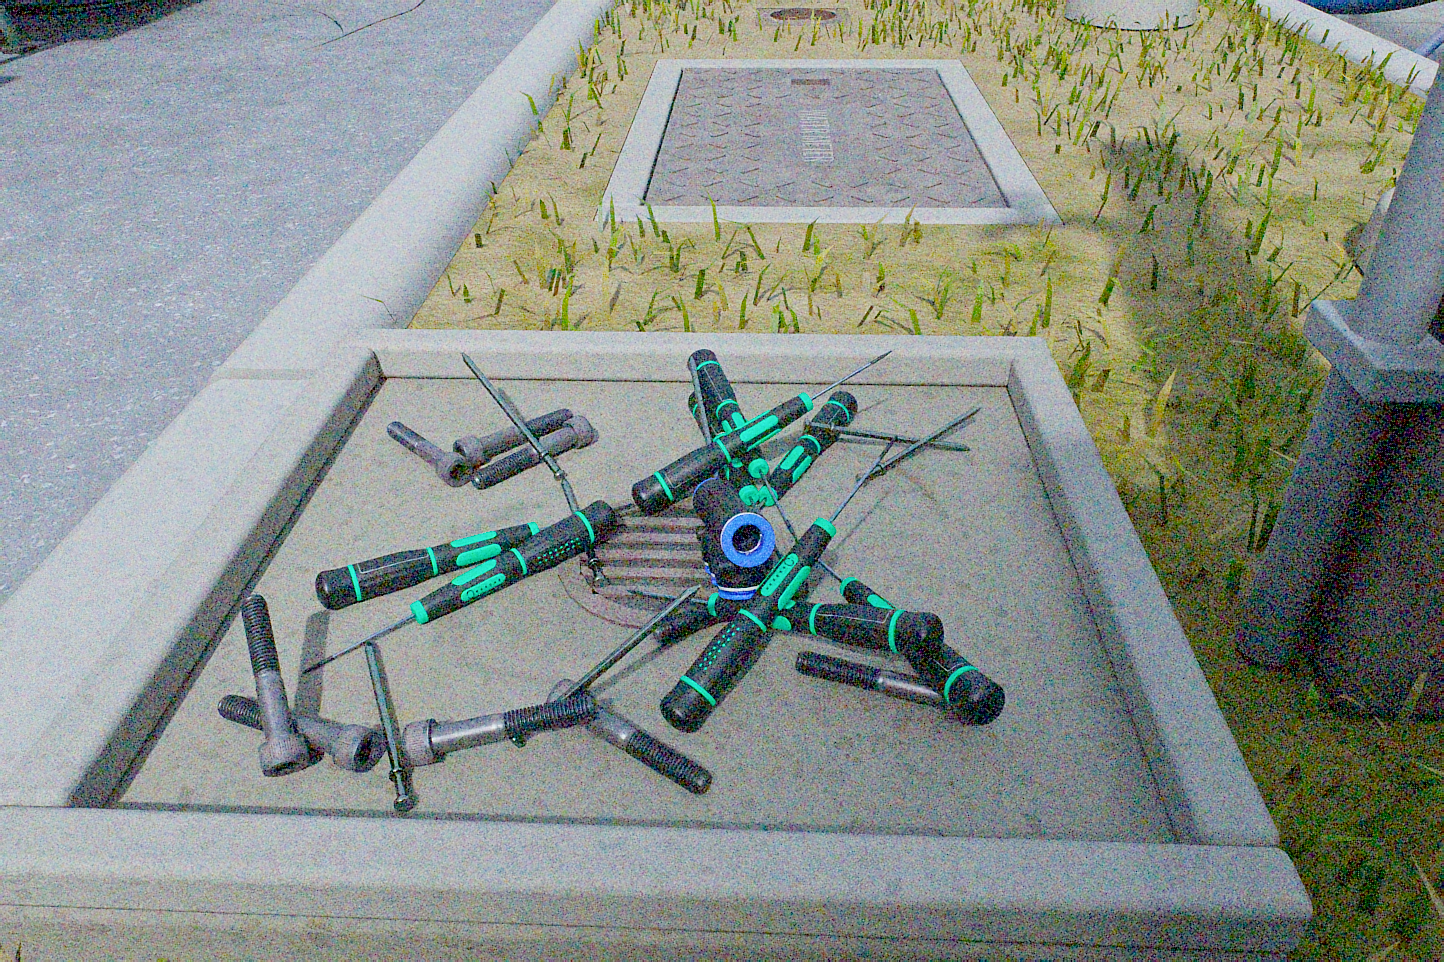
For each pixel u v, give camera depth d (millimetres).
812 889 317
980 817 366
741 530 441
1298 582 463
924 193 1051
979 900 314
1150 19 1659
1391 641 437
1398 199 379
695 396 583
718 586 430
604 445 569
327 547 497
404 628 449
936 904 315
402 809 368
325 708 411
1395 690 452
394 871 323
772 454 560
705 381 565
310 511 521
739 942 331
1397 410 426
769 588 408
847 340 618
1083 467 504
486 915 328
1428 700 455
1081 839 358
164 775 384
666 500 510
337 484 541
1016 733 397
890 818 366
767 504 519
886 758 388
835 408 567
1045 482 525
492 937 335
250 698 416
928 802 371
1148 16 1657
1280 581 468
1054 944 324
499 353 619
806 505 521
